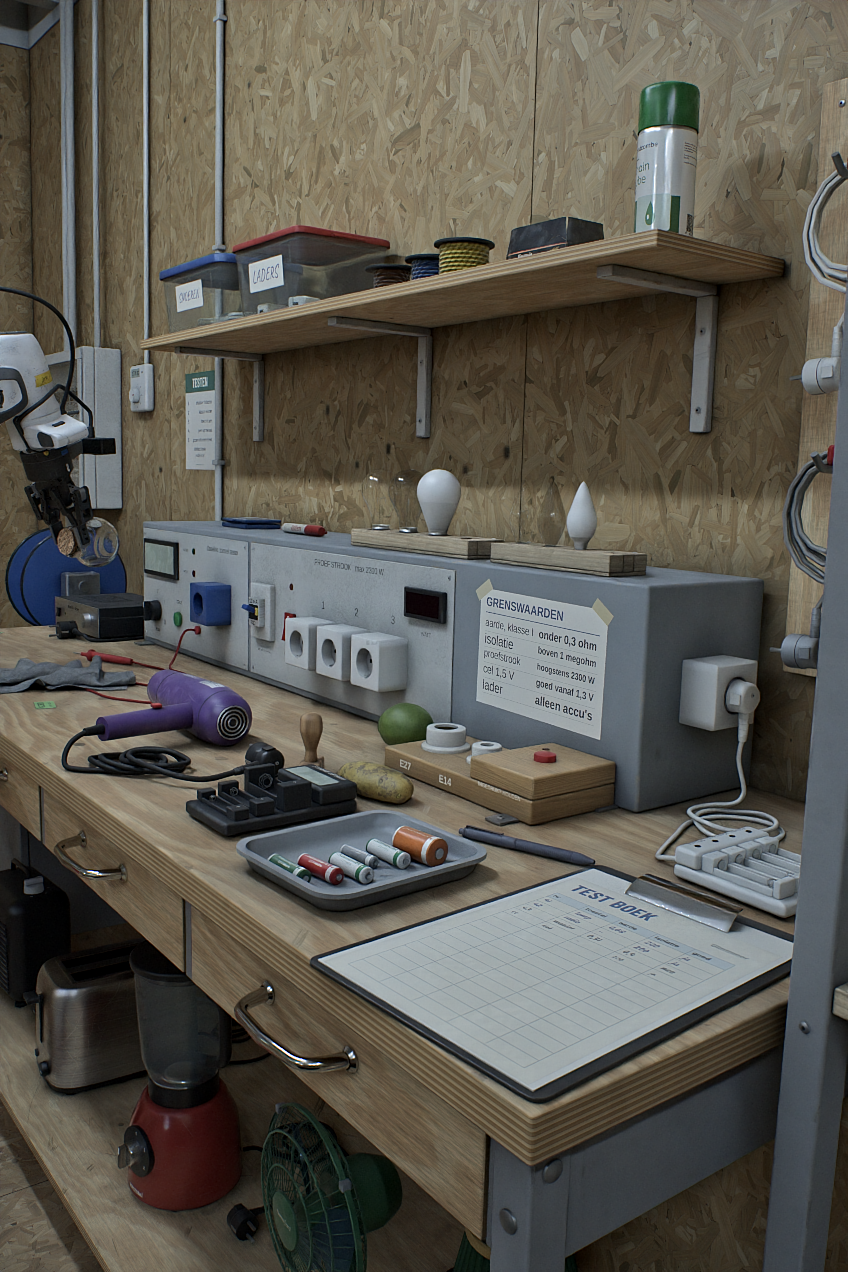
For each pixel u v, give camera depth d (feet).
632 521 4.495
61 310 9.945
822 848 2.150
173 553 6.561
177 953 3.479
